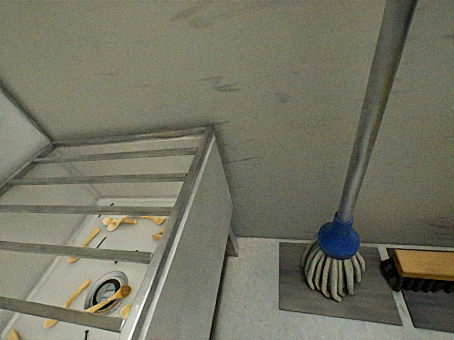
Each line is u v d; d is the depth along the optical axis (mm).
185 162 443
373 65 218
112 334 349
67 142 470
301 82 324
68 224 511
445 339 436
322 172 443
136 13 297
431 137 351
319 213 540
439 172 396
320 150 406
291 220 582
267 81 332
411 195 447
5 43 360
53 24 325
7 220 402
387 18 188
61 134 495
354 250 423
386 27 192
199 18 288
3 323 390
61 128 481
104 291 401
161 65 342
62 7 307
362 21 262
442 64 279
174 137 410
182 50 321
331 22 268
